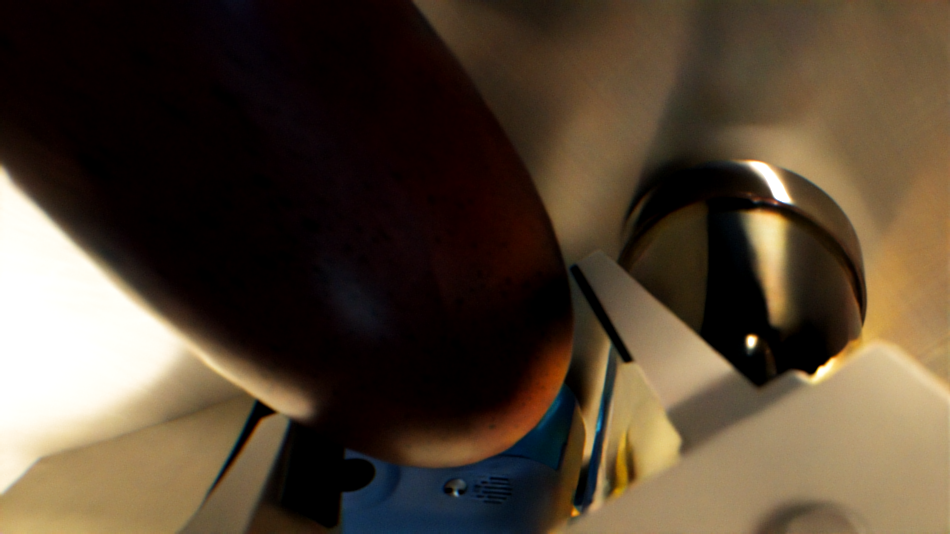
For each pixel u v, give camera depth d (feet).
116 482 0.912
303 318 0.291
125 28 0.263
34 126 0.277
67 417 0.958
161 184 0.274
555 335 0.369
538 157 0.559
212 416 0.889
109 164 0.275
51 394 0.918
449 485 0.691
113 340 0.816
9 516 0.971
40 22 0.265
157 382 0.874
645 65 0.496
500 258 0.317
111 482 0.918
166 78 0.265
